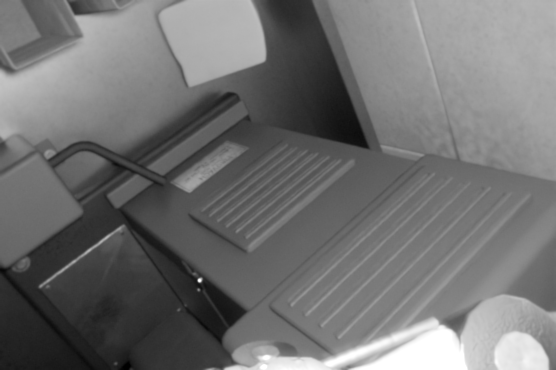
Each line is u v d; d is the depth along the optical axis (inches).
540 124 17.71
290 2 22.72
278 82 26.10
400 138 24.14
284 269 13.96
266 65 25.50
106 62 21.27
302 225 15.22
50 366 22.75
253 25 21.68
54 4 15.64
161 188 21.07
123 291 22.32
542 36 15.69
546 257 11.38
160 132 23.22
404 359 2.85
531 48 16.21
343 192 15.73
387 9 19.78
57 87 20.45
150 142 23.06
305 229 15.00
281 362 2.46
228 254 15.54
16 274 19.84
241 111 23.21
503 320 2.95
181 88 23.32
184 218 18.34
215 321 18.97
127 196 21.13
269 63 25.57
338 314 11.30
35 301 20.47
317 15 21.86
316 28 22.45
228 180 18.82
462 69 18.81
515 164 19.70
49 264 20.45
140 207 20.44
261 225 15.58
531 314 3.01
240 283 14.22
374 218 13.41
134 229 21.59
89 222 20.97
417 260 11.57
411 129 23.12
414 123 22.71
